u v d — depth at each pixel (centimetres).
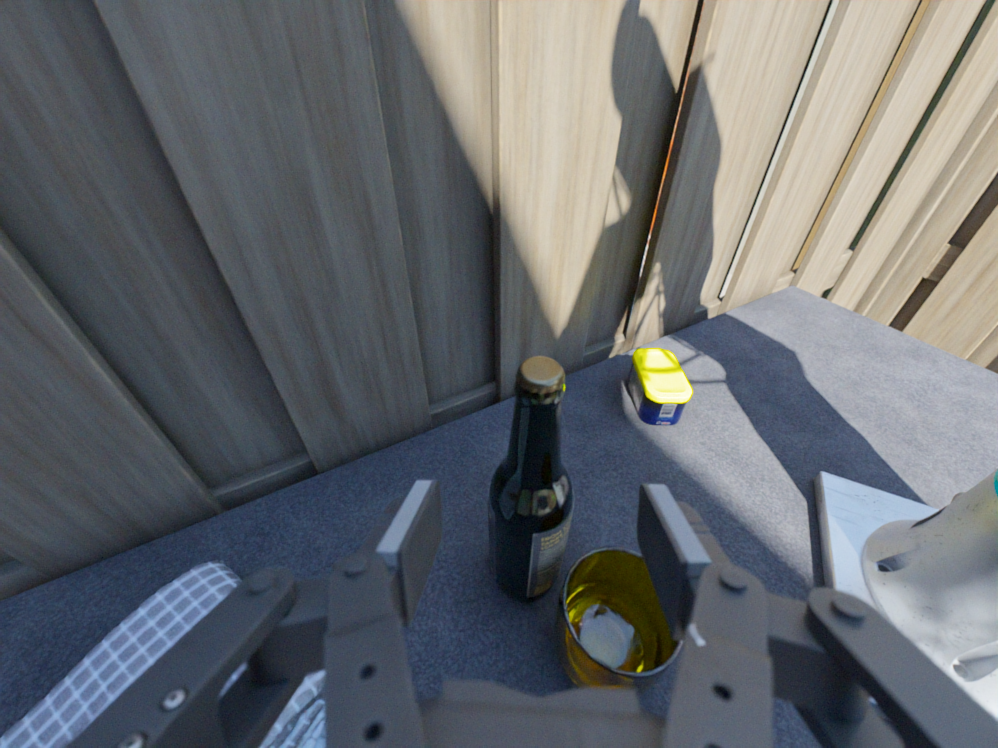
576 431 47.9
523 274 44.0
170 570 34.9
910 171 79.9
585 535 37.8
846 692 7.1
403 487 41.7
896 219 90.3
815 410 50.7
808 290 87.0
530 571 28.7
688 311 66.1
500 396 53.9
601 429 48.1
